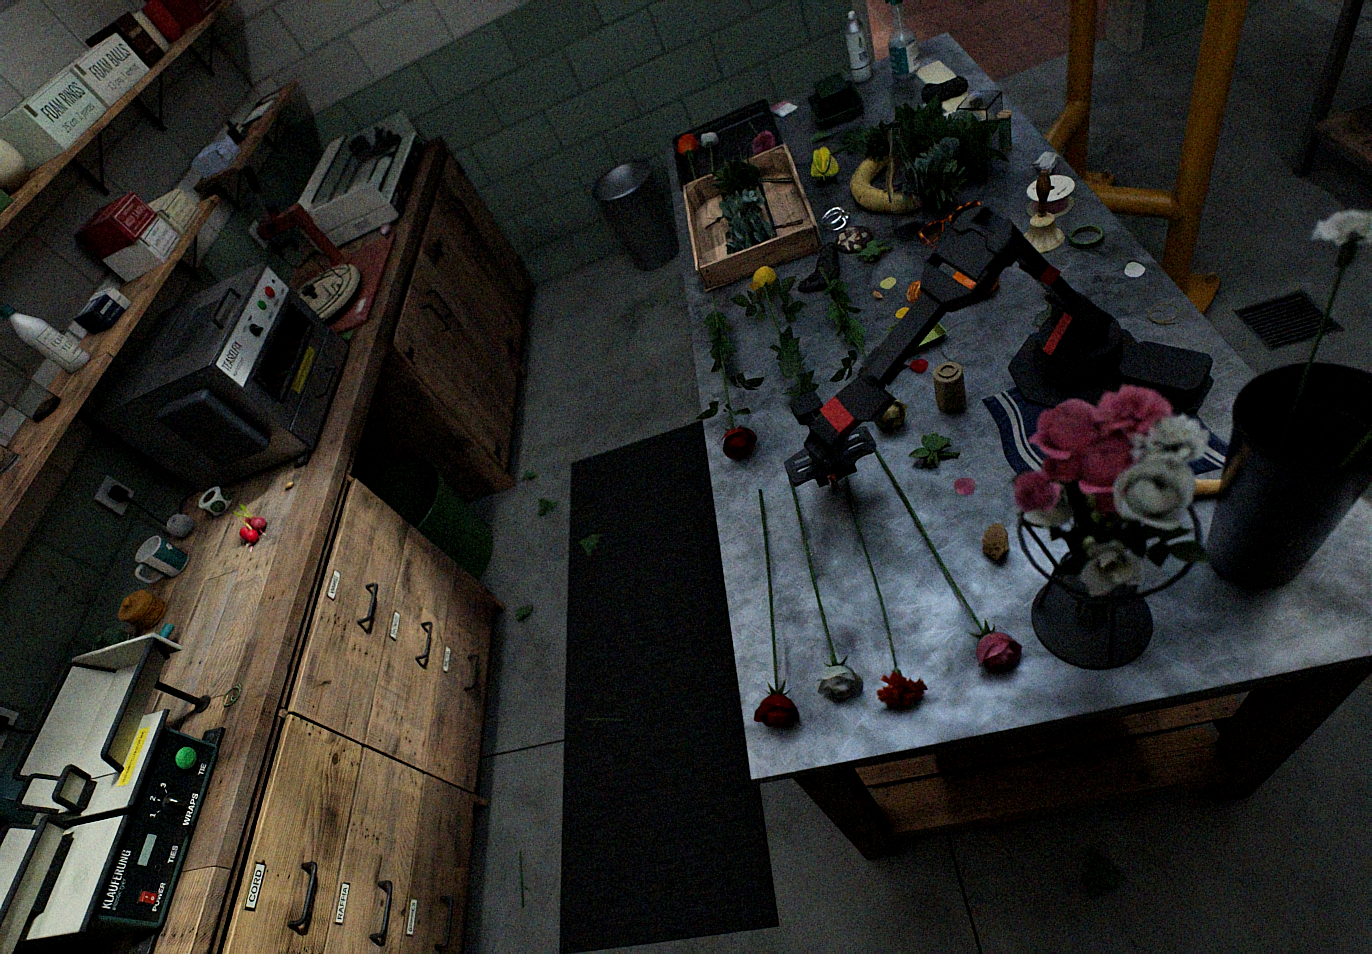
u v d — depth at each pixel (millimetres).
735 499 1344
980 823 1533
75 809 1255
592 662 2332
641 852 1916
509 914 1956
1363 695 1527
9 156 1737
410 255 2699
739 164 1852
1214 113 1794
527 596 2612
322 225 2788
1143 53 3110
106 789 1289
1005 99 1763
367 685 1815
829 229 1708
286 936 1398
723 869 1814
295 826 1492
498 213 3564
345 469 1974
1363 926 1324
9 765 1453
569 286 3764
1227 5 1604
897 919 1616
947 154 1573
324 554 1832
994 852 1621
